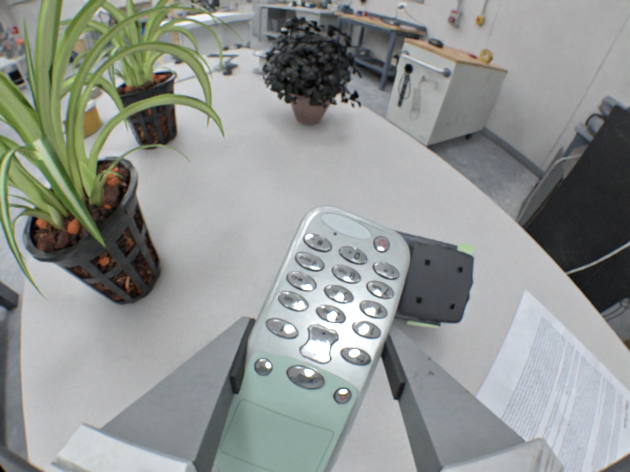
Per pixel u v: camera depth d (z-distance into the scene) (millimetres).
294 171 380
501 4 1690
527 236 347
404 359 77
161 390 54
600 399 172
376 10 3010
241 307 242
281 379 79
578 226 815
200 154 392
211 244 284
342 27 3469
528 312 257
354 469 154
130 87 305
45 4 52
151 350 199
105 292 201
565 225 878
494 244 327
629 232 591
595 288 764
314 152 416
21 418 549
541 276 296
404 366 74
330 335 86
